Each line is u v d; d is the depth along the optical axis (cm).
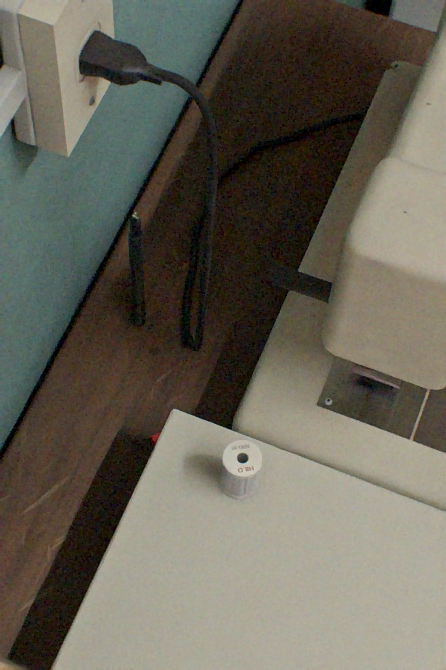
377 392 89.9
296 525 84.8
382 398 89.7
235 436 87.8
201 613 81.6
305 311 93.0
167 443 87.3
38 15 64.3
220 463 86.7
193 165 107.3
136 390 96.6
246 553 83.7
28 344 91.9
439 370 79.0
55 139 72.5
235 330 99.6
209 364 98.0
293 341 91.8
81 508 91.7
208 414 95.8
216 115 110.1
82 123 74.0
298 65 113.2
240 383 97.3
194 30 106.1
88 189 92.6
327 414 89.0
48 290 91.9
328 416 88.9
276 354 91.2
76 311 101.4
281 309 94.1
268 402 89.2
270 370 90.5
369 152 100.5
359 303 75.8
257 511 85.1
